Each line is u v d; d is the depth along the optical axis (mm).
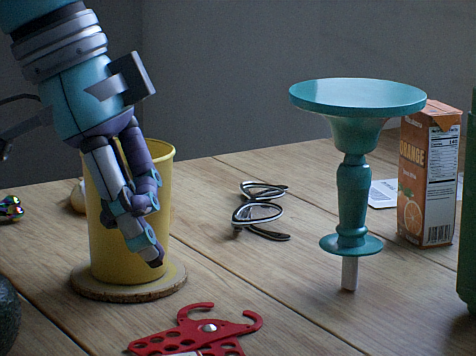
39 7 705
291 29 1651
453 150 934
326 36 1582
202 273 881
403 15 1439
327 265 905
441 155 929
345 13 1539
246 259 913
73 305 814
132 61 727
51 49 708
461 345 768
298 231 982
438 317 812
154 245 730
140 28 2042
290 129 1687
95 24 731
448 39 1375
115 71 729
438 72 1398
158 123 2040
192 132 1939
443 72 1390
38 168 1987
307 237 968
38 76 718
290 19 1650
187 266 894
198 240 953
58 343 752
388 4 1461
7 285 664
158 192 824
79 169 2035
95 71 719
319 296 843
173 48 1957
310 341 767
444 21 1377
